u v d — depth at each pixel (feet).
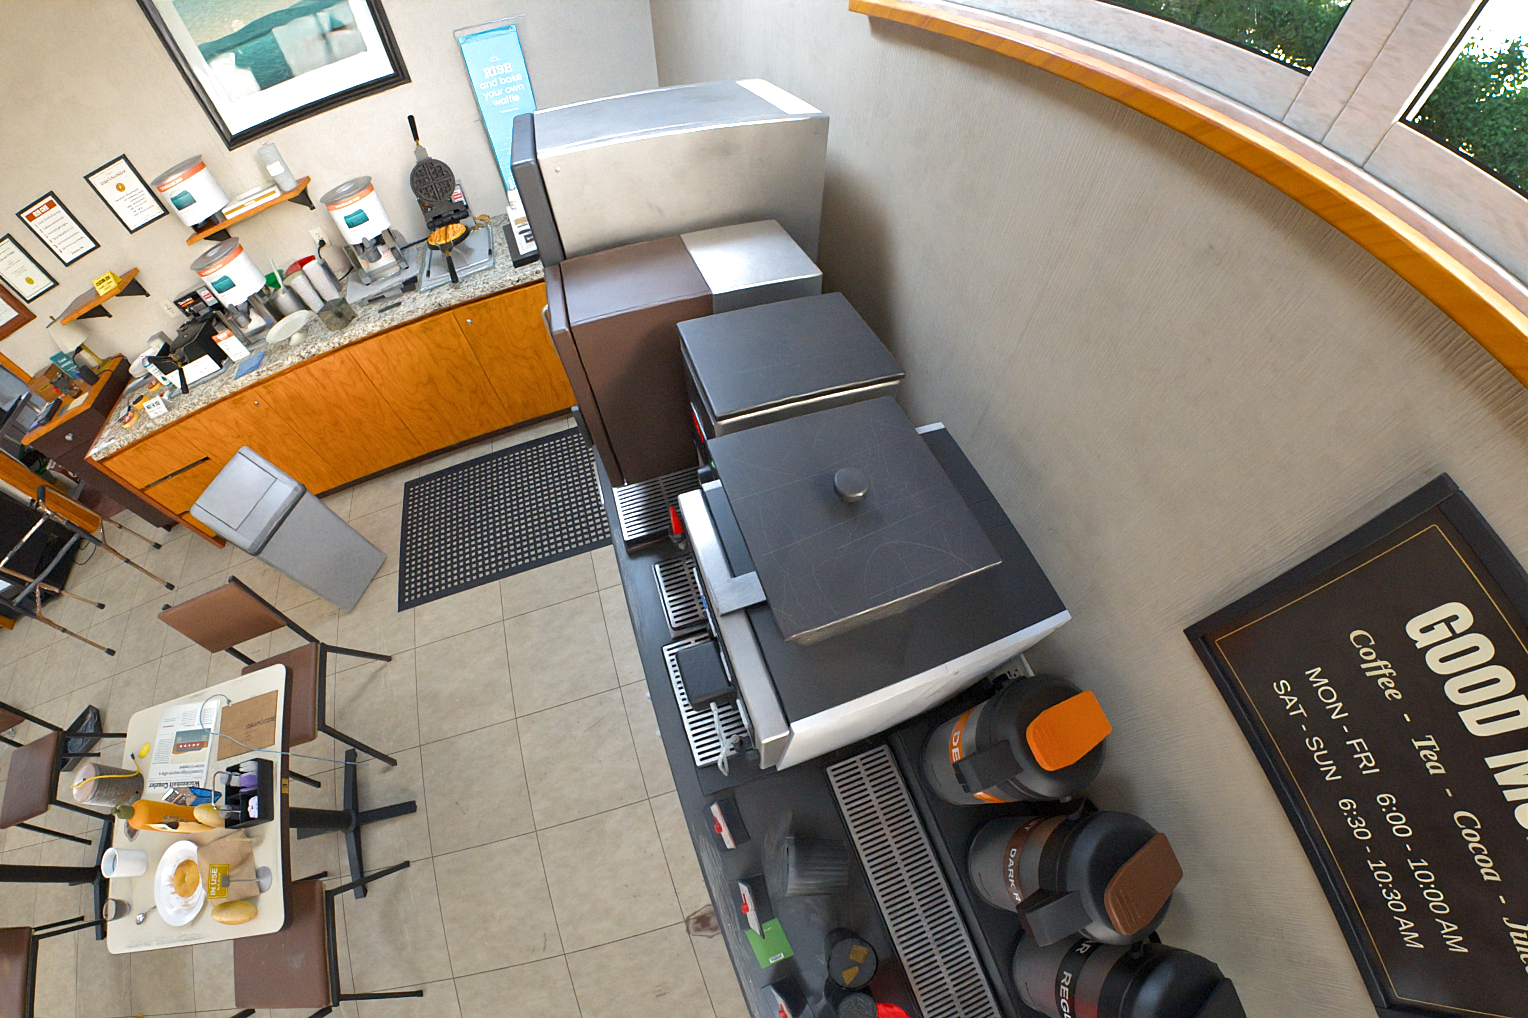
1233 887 1.422
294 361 5.450
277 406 5.845
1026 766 1.693
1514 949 0.509
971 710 2.267
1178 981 1.254
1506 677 0.579
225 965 4.092
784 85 2.905
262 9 3.337
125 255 4.557
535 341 6.933
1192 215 1.049
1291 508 1.060
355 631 6.541
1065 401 1.806
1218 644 1.373
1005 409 2.177
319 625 6.574
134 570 7.050
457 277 5.689
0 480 5.512
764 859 2.746
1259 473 1.130
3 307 3.842
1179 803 1.672
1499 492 0.567
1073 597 2.095
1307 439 0.968
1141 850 1.432
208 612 3.937
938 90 1.724
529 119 2.324
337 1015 4.032
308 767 5.512
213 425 5.521
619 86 6.008
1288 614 1.110
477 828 5.303
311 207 5.572
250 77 3.853
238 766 3.181
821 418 1.548
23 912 3.766
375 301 5.824
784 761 2.380
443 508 7.613
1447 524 0.670
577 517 7.491
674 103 2.306
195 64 3.390
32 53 2.224
